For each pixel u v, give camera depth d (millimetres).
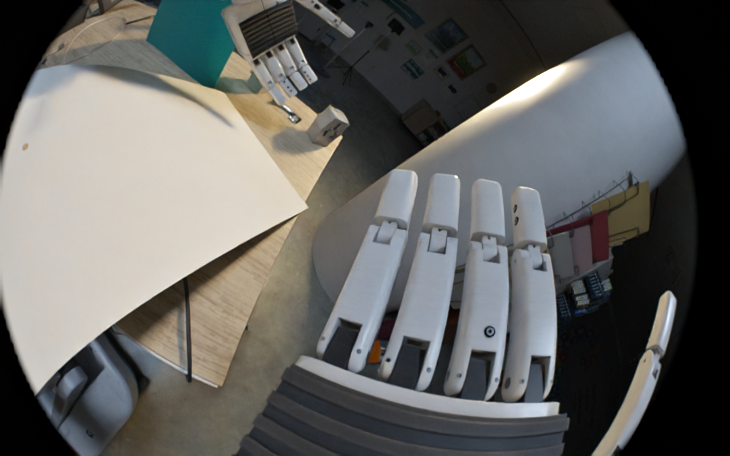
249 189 211
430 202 85
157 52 192
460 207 826
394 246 77
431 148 1022
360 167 2499
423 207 941
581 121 411
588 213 510
